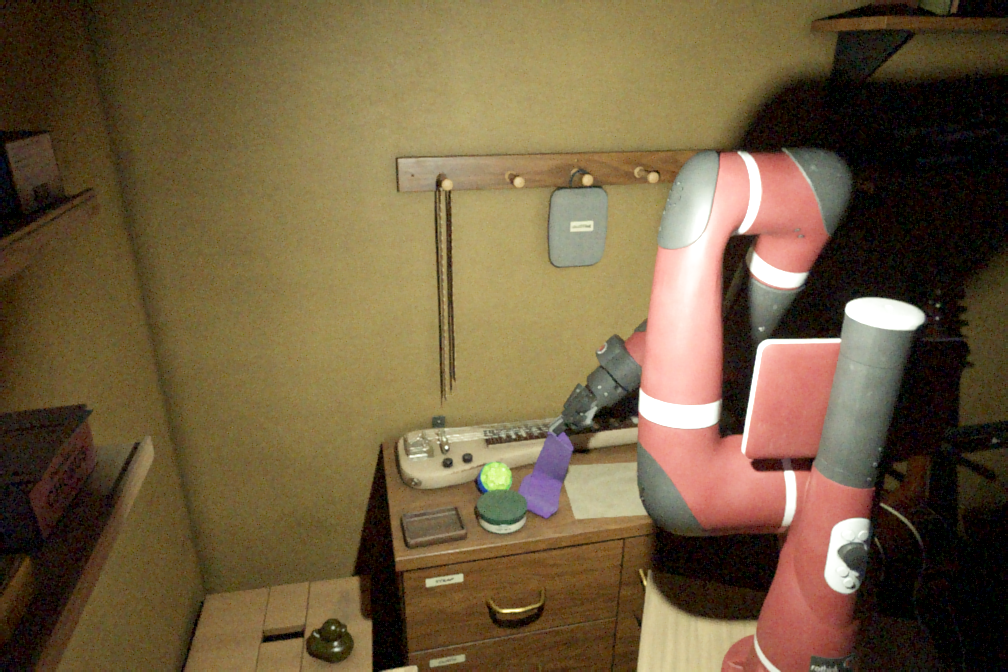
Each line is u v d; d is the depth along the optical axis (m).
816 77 1.499
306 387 1.511
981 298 1.847
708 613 1.135
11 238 0.487
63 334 0.974
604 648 1.433
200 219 1.328
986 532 1.894
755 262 0.928
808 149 0.821
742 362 1.038
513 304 1.545
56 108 1.012
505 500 1.320
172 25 1.196
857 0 1.453
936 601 1.661
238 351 1.445
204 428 1.494
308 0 1.227
